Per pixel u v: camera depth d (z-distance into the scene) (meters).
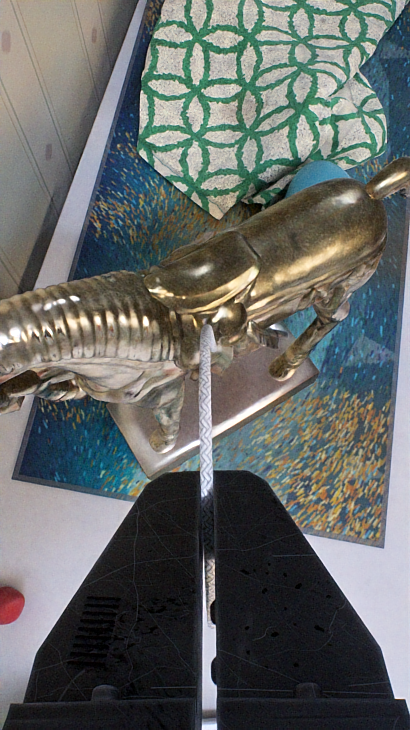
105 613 0.134
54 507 0.428
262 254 0.279
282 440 0.438
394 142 0.522
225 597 0.136
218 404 0.422
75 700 0.117
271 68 0.509
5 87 0.409
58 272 0.491
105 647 0.127
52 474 0.434
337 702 0.108
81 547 0.419
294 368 0.418
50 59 0.466
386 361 0.455
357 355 0.458
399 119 0.530
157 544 0.151
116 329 0.239
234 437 0.439
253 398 0.423
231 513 0.159
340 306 0.348
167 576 0.142
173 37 0.521
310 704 0.108
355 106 0.512
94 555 0.417
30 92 0.446
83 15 0.509
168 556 0.148
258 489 0.167
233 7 0.525
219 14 0.525
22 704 0.111
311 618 0.131
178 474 0.174
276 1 0.540
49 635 0.130
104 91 0.599
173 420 0.355
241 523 0.156
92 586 0.141
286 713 0.107
